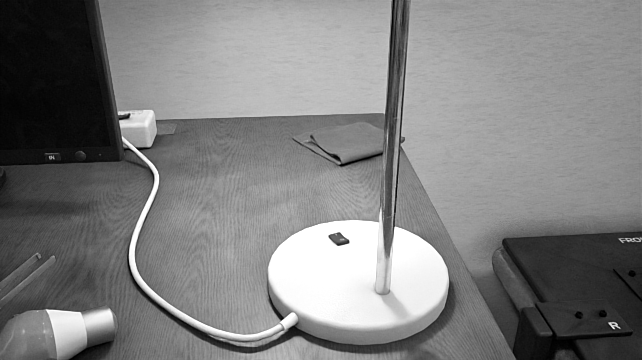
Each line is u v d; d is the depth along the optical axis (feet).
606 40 2.902
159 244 1.730
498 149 3.133
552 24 2.838
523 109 3.036
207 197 1.994
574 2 2.798
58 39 1.629
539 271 2.950
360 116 2.707
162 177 2.131
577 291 2.804
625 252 3.106
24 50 1.634
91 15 1.608
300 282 1.467
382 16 2.744
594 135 3.147
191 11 2.653
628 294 2.784
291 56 2.792
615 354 2.424
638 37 2.910
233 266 1.630
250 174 2.155
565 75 2.969
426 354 1.323
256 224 1.834
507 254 3.195
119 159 1.816
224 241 1.746
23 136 1.751
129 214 1.889
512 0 2.765
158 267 1.625
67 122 1.743
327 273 1.488
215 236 1.771
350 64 2.838
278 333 1.385
